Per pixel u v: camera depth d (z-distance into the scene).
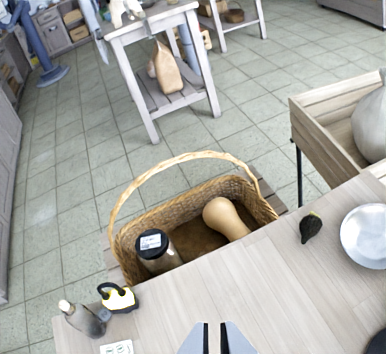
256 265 0.494
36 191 2.341
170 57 2.123
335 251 0.472
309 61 2.737
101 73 3.688
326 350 0.367
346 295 0.416
